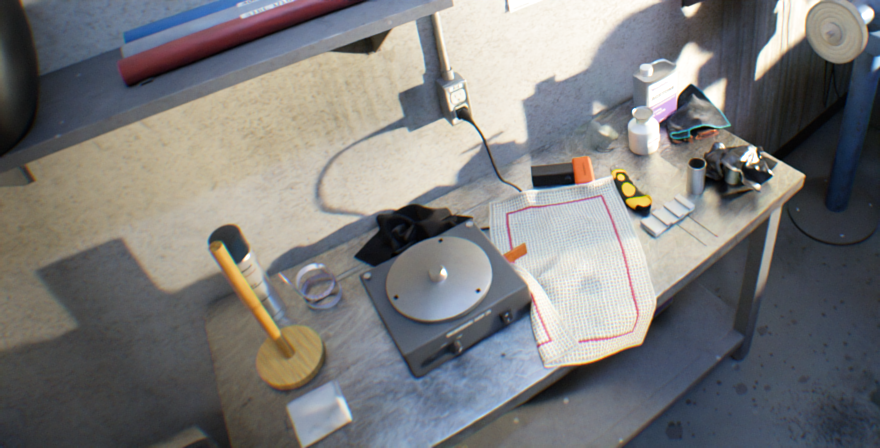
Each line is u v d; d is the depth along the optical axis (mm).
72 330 789
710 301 1653
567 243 1126
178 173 887
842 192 2053
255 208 1007
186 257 930
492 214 1215
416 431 751
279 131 1003
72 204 762
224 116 923
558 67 1418
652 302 980
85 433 827
